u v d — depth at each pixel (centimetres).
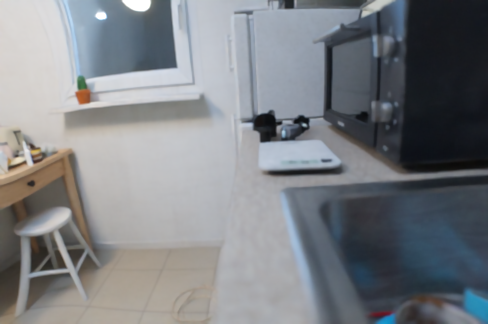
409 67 33.7
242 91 79.9
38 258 171.8
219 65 144.4
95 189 169.7
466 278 36.0
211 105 151.2
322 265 21.4
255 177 42.1
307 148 49.9
